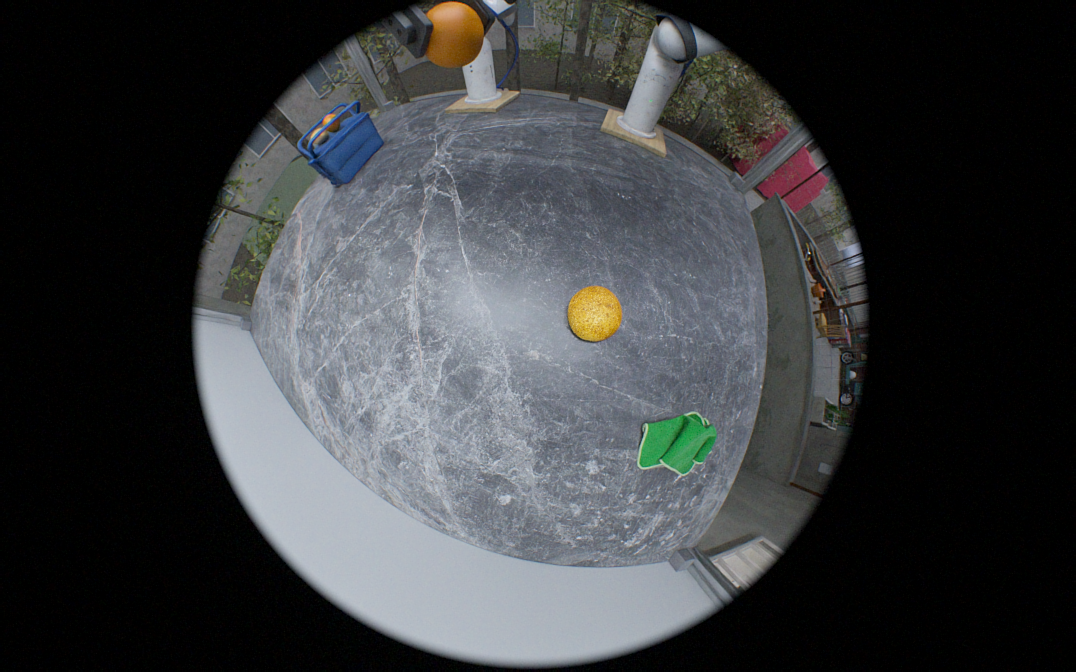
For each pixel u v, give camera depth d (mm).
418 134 334
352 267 263
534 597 111
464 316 248
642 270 261
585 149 310
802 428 435
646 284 258
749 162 1214
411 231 272
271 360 228
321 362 233
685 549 166
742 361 238
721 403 226
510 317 248
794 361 672
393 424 222
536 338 244
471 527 195
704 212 292
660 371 237
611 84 1818
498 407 230
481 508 203
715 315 252
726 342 244
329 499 126
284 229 299
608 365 239
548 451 221
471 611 73
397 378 234
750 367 235
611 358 241
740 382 231
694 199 297
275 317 247
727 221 293
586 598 110
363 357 237
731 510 339
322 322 246
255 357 204
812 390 459
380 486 201
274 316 247
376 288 255
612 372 238
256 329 240
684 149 341
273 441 119
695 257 269
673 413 227
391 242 269
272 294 258
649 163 311
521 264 260
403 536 149
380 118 390
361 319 247
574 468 216
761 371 233
